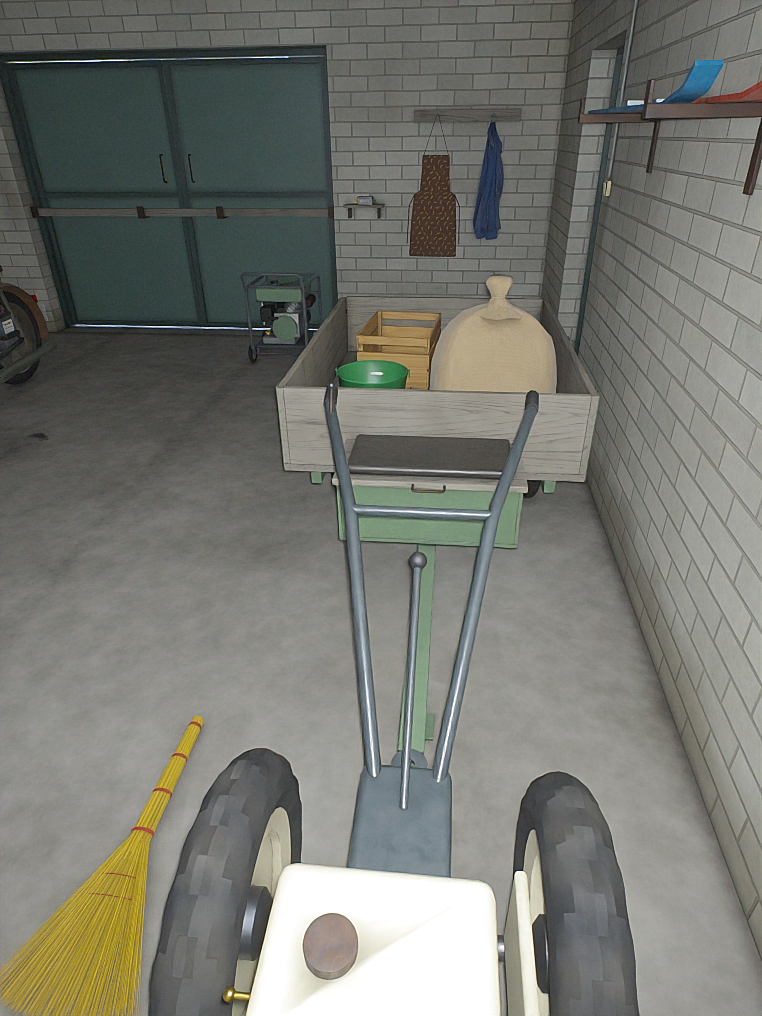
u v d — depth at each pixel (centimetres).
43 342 568.7
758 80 161.0
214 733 196.1
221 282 582.8
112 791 179.0
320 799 176.3
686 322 203.0
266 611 245.9
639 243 258.4
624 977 89.4
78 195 552.7
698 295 194.1
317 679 215.1
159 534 293.9
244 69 496.6
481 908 71.7
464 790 178.4
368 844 111.3
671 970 139.7
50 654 226.5
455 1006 63.6
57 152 540.5
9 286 460.3
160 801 172.4
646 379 241.4
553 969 93.6
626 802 174.8
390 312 339.7
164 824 170.3
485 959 67.3
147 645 230.1
